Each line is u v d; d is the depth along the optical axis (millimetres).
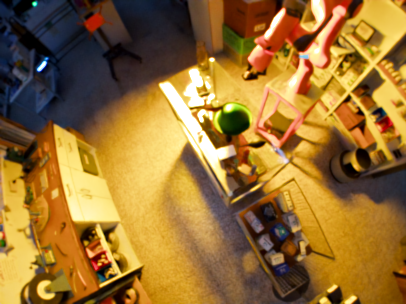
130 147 1970
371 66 840
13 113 2489
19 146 1189
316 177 1741
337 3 347
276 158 1799
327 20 384
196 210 1829
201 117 1340
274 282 1036
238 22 1315
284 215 1205
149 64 2093
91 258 1409
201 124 1422
